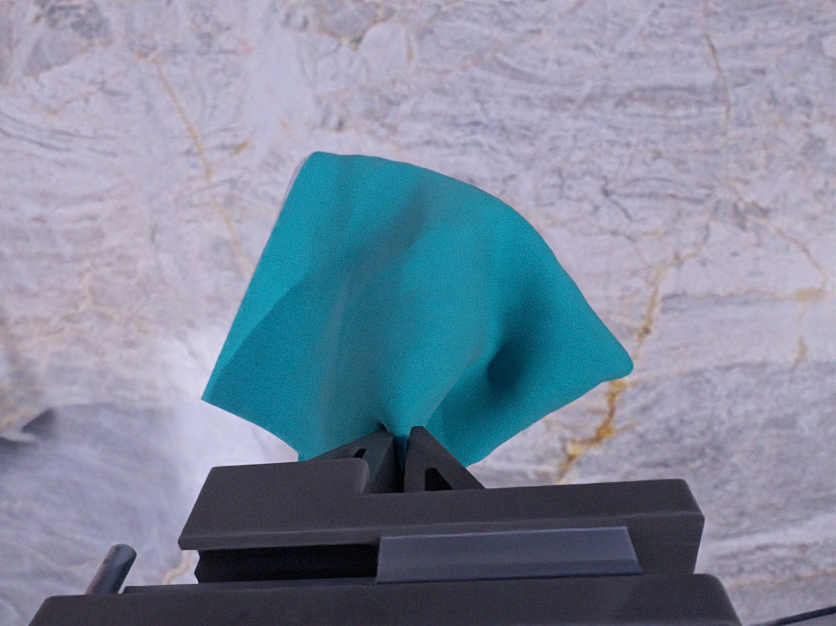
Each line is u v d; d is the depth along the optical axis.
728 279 0.234
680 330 0.234
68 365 0.239
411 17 0.240
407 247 0.190
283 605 0.082
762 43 0.236
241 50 0.241
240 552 0.102
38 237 0.241
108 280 0.240
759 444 0.232
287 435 0.228
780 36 0.236
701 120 0.236
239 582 0.095
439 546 0.090
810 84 0.235
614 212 0.236
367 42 0.240
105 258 0.240
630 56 0.237
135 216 0.240
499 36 0.238
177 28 0.242
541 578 0.084
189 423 0.238
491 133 0.238
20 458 0.239
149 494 0.237
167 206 0.240
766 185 0.234
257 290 0.237
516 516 0.090
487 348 0.229
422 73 0.239
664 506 0.088
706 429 0.232
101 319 0.240
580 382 0.215
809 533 0.230
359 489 0.100
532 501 0.092
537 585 0.080
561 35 0.238
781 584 0.230
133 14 0.243
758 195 0.234
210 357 0.238
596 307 0.235
